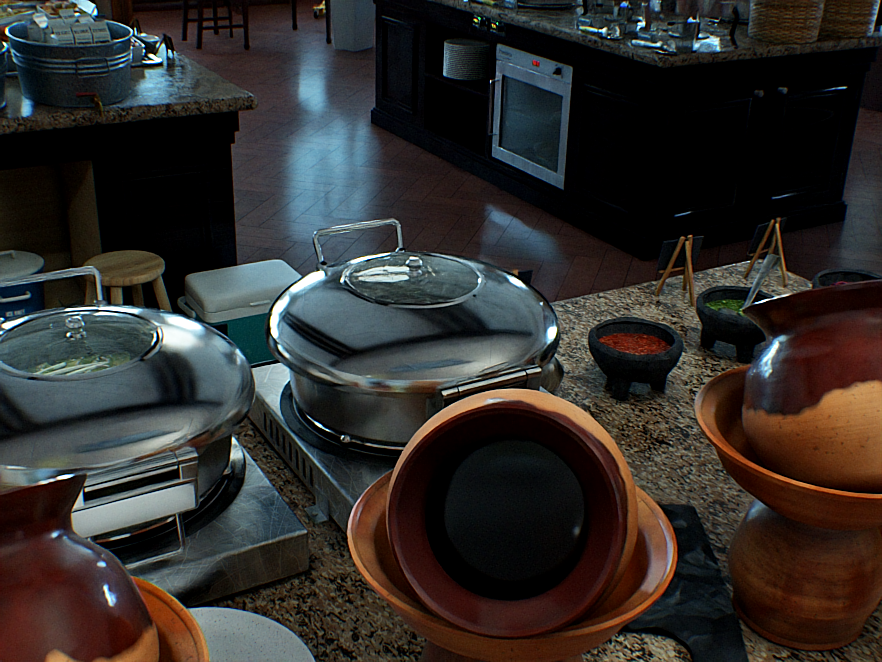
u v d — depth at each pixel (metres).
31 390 1.253
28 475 1.193
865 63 5.229
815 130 5.247
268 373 1.718
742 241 5.253
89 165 3.679
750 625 1.300
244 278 3.781
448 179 6.042
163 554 1.272
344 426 1.496
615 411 1.781
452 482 1.085
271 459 1.621
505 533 1.077
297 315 1.513
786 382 1.142
